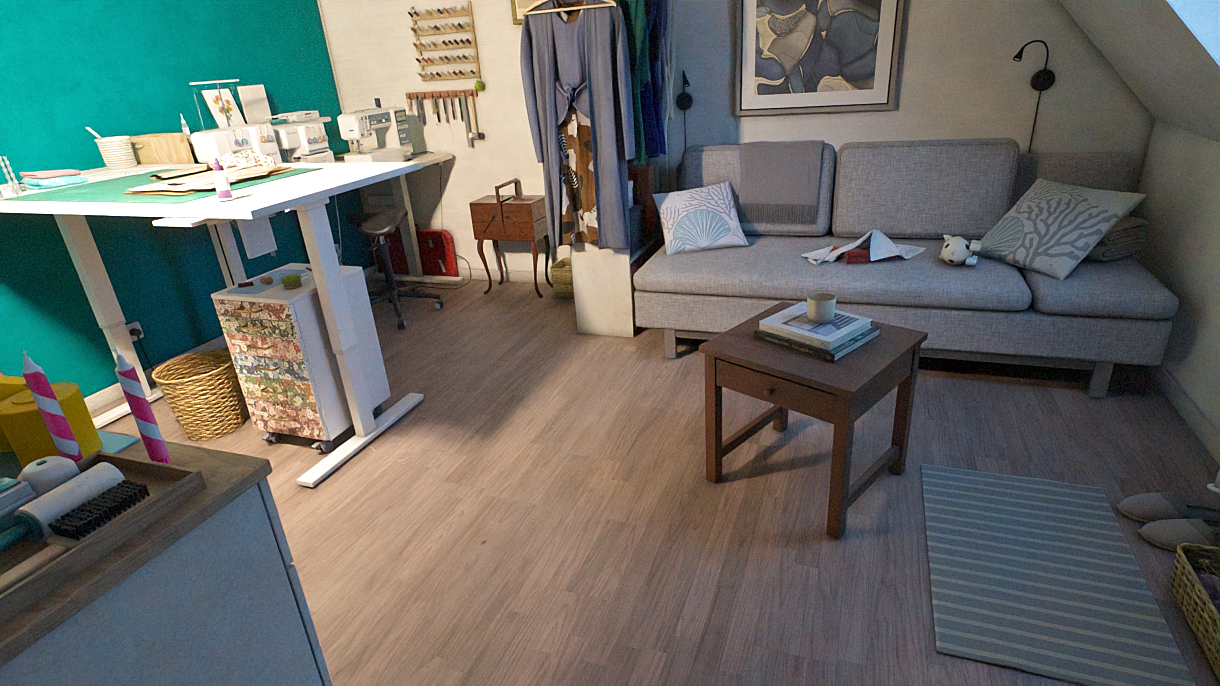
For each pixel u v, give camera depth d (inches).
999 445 92.75
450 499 90.15
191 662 35.49
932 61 124.22
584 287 135.24
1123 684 58.76
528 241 169.35
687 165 135.01
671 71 131.44
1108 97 117.50
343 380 101.03
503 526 84.18
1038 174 118.48
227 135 121.96
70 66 115.40
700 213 128.05
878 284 105.90
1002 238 109.80
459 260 179.13
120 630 31.87
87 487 33.85
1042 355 101.52
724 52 135.91
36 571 30.15
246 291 96.70
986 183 117.20
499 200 154.57
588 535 81.47
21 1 108.50
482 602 72.74
